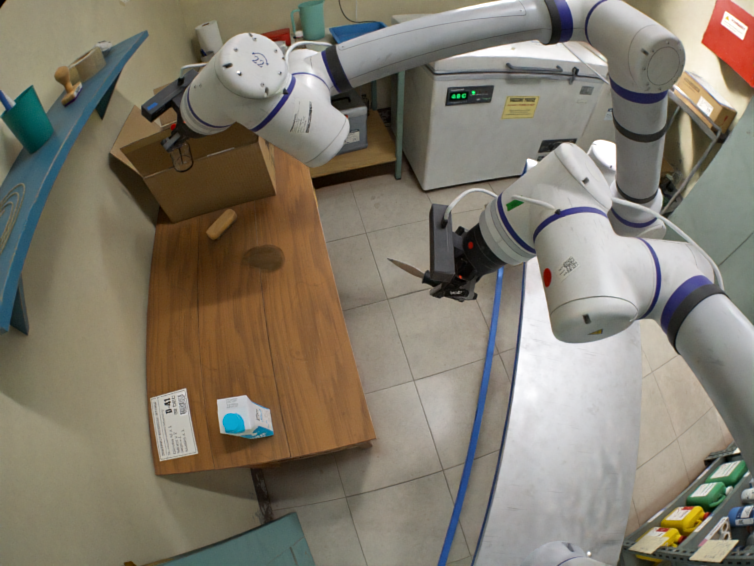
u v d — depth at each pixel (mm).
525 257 449
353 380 683
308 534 1135
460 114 1505
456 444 1320
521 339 890
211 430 624
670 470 1159
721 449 1151
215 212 903
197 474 763
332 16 1517
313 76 475
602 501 662
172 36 1088
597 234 317
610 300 285
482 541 644
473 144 1699
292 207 902
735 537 554
